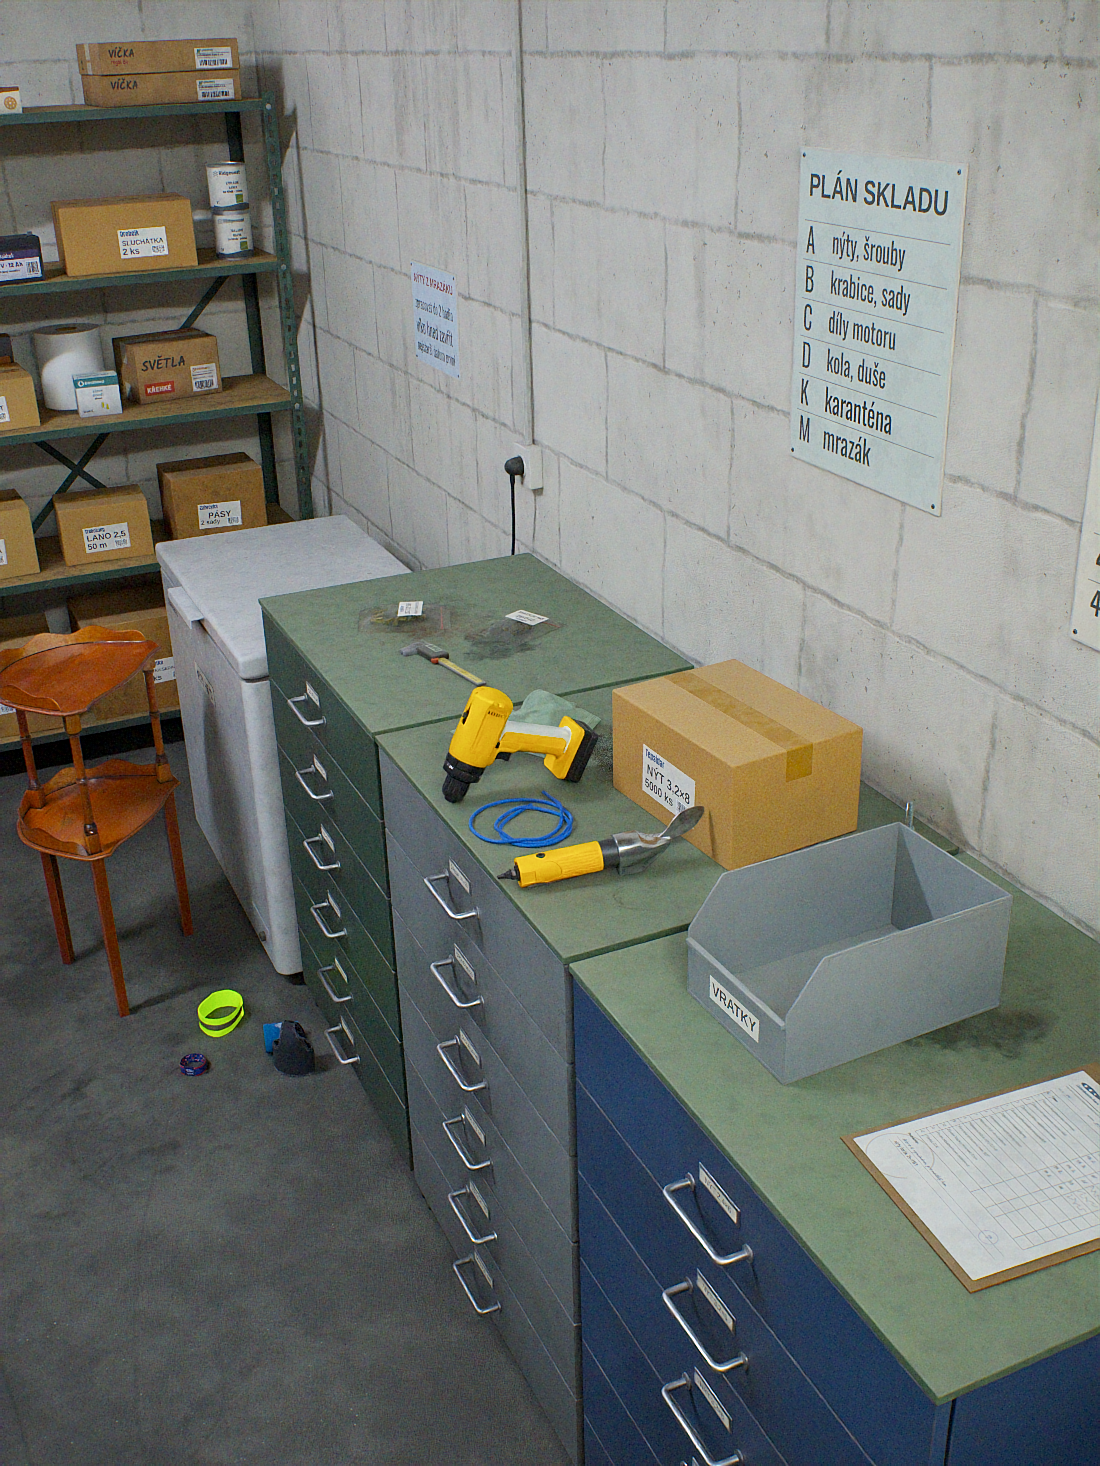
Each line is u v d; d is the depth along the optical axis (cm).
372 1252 279.6
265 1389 251.7
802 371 221.6
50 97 433.8
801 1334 147.9
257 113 458.9
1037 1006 175.0
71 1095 323.5
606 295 274.6
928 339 194.1
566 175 279.5
